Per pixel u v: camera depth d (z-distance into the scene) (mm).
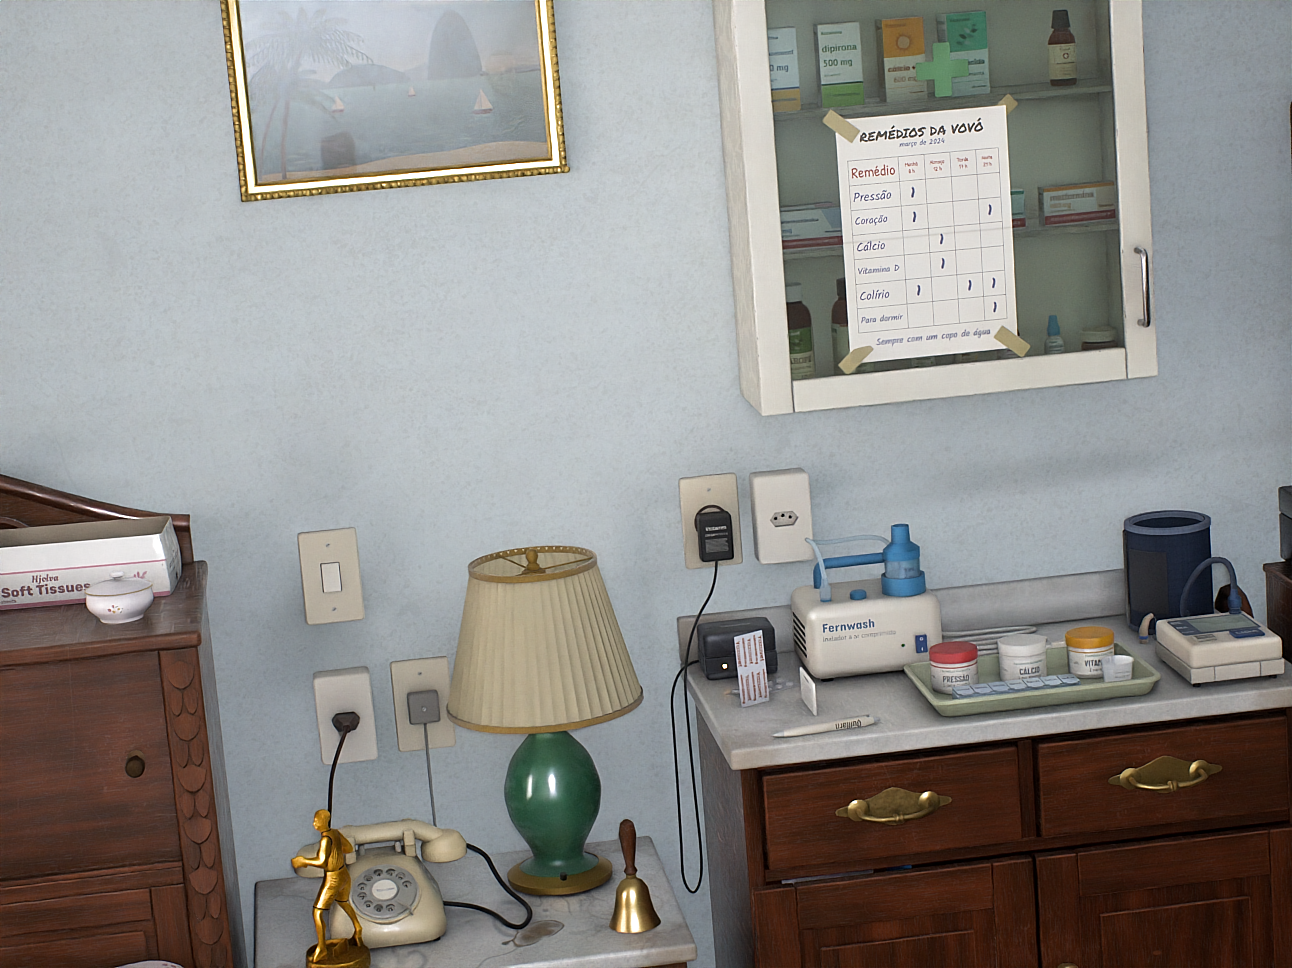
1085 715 3374
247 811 3699
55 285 3541
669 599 3718
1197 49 3670
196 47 3509
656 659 3731
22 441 3572
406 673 3683
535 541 3680
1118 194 3522
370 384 3615
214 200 3546
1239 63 3680
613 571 3701
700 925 3808
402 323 3605
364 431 3625
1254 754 3426
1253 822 3459
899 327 3520
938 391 3537
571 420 3656
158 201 3538
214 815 3313
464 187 3583
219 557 3631
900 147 3478
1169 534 3632
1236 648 3420
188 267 3558
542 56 3550
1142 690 3404
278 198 3545
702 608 3669
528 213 3599
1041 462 3747
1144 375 3567
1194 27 3664
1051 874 3417
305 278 3579
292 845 3715
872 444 3713
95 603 3312
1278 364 3764
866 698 3493
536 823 3526
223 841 3414
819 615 3548
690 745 3679
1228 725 3414
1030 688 3400
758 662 3505
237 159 3527
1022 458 3743
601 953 3334
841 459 3712
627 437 3670
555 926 3434
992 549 3761
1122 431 3753
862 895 3391
